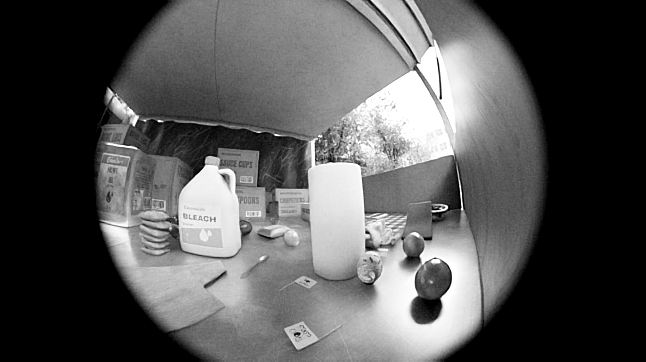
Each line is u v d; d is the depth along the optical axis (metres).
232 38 0.404
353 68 0.760
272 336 0.056
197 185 0.242
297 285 0.164
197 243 0.197
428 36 0.410
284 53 0.609
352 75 0.829
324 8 0.336
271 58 0.628
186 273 0.103
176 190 0.532
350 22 0.413
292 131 1.685
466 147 0.164
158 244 0.118
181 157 0.854
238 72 0.668
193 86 0.615
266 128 1.518
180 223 0.192
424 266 0.104
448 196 0.483
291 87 0.933
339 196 0.214
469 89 0.059
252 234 0.470
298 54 0.632
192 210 0.214
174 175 0.510
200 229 0.211
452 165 0.478
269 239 0.427
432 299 0.067
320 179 0.230
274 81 0.839
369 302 0.110
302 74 0.810
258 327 0.065
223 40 0.392
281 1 0.273
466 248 0.136
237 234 0.292
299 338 0.058
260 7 0.279
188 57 0.374
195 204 0.221
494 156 0.051
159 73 0.325
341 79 0.875
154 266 0.072
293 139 1.706
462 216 0.318
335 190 0.217
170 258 0.123
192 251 0.184
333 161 4.590
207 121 1.084
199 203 0.226
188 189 0.226
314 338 0.059
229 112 1.085
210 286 0.108
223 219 0.247
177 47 0.264
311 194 0.244
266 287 0.148
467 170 0.207
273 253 0.301
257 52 0.556
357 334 0.061
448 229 0.267
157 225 0.128
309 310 0.105
